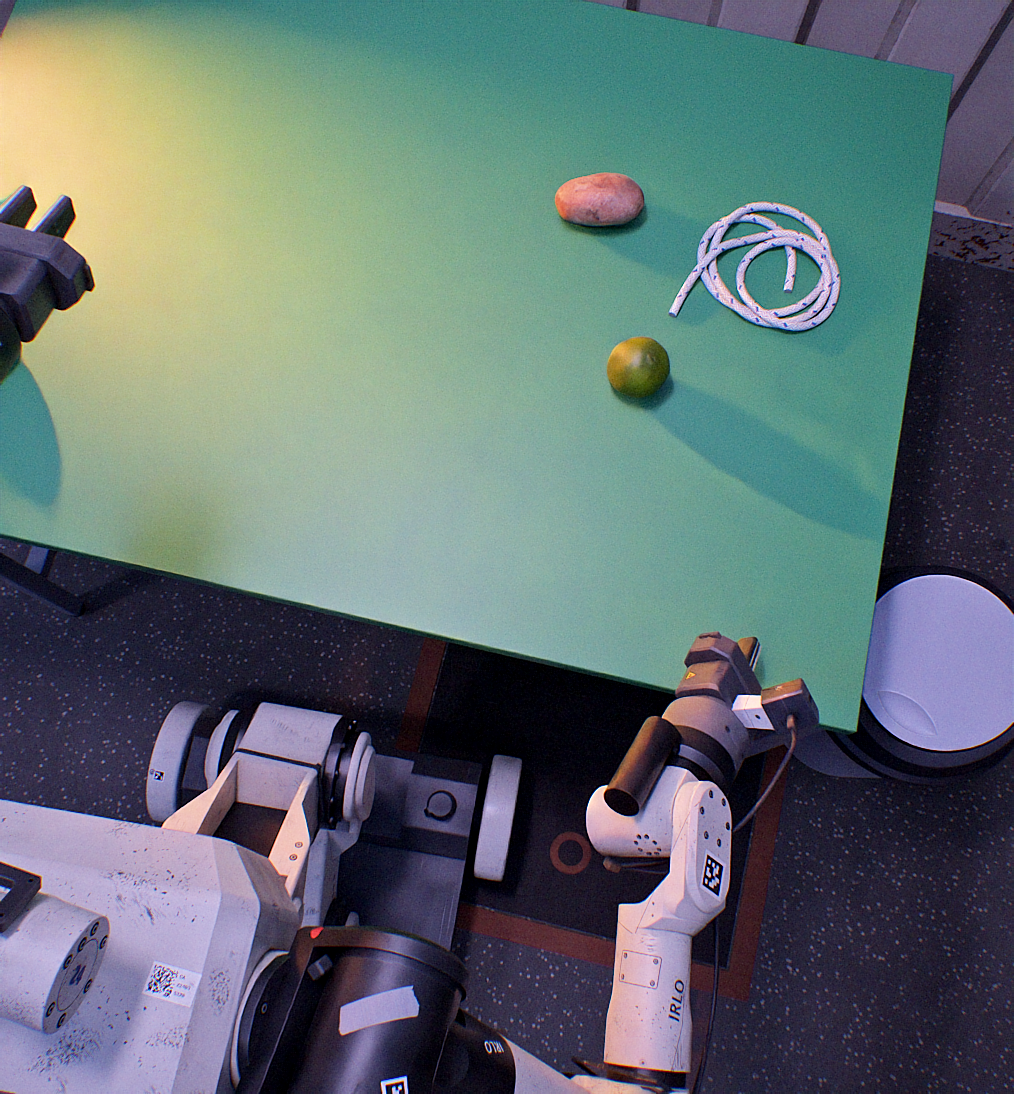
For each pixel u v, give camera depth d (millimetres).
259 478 1272
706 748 1009
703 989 1830
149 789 1729
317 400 1300
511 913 1862
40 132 1395
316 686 1963
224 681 1964
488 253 1356
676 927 927
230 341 1319
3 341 770
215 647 1980
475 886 1872
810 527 1264
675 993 914
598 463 1282
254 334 1322
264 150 1392
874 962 1848
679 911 921
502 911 1863
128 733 1937
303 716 1373
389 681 1967
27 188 857
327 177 1382
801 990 1834
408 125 1405
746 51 1442
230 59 1429
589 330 1329
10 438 1282
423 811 1698
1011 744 1547
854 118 1416
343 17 1449
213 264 1347
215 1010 695
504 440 1289
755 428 1297
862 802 1919
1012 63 1732
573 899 1868
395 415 1296
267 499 1265
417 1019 693
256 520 1258
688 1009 921
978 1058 1809
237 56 1430
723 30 1451
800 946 1853
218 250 1352
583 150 1398
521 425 1294
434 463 1280
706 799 955
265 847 1220
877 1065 1804
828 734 1578
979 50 1701
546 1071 787
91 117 1402
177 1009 685
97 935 629
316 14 1450
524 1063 766
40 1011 587
